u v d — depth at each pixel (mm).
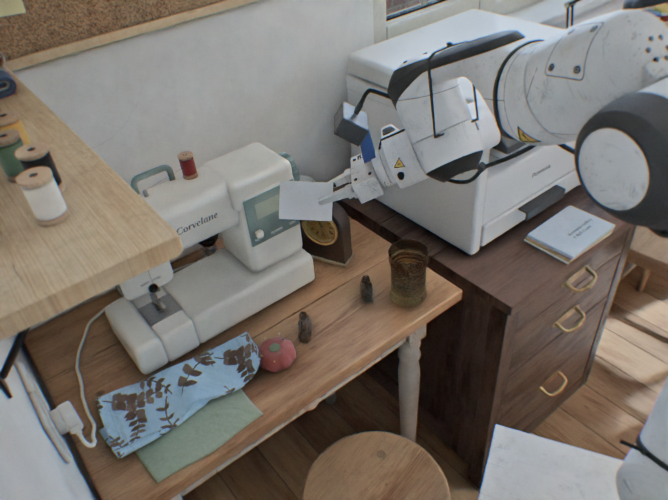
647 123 423
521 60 599
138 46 1064
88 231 477
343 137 892
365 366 1198
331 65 1363
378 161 933
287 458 1751
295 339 1113
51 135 628
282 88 1307
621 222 1317
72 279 430
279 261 1178
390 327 1118
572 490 903
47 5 932
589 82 515
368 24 1375
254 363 1036
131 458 936
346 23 1334
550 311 1333
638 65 493
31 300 415
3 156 533
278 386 1027
